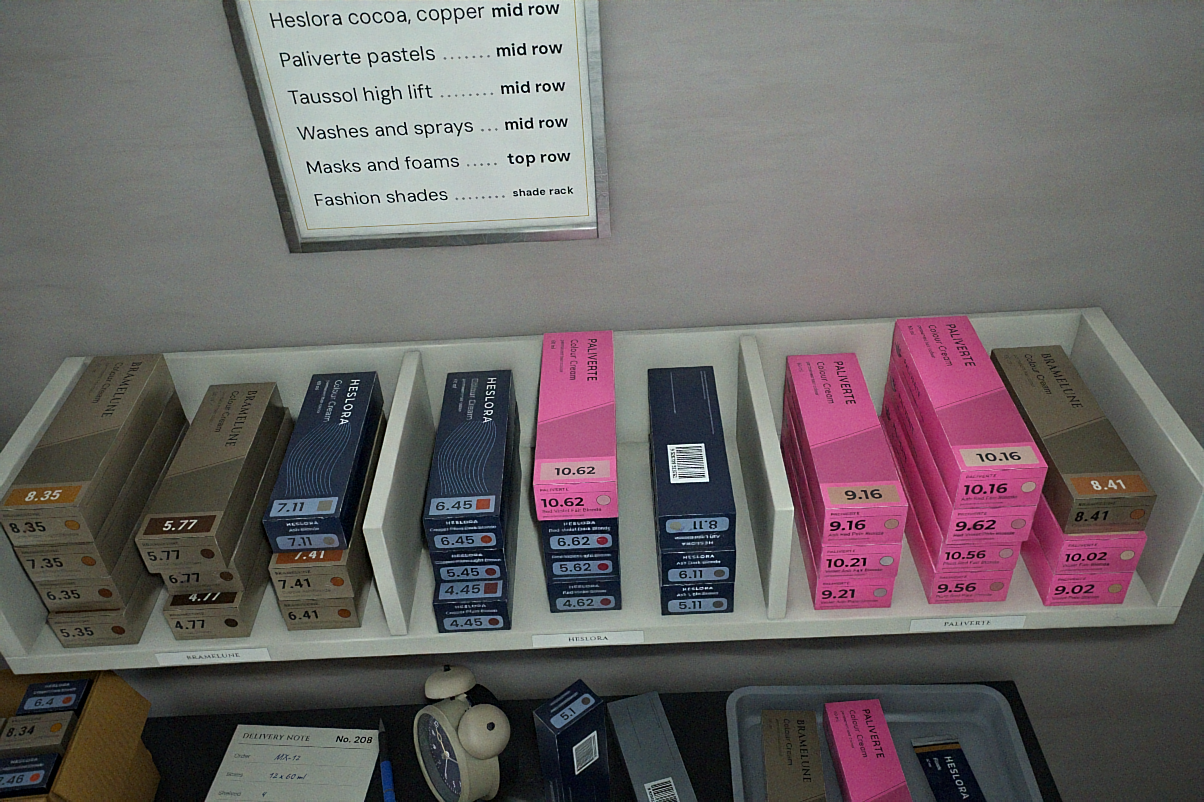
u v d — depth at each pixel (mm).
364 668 1039
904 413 746
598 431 677
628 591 729
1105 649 1035
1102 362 756
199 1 647
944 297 784
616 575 701
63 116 690
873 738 954
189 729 1041
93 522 661
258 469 744
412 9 646
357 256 756
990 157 716
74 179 717
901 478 761
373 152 703
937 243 756
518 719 1030
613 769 981
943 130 704
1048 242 757
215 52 666
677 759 951
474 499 678
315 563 680
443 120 690
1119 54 675
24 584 711
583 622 709
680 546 674
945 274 772
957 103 693
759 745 990
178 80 676
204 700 1065
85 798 828
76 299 775
